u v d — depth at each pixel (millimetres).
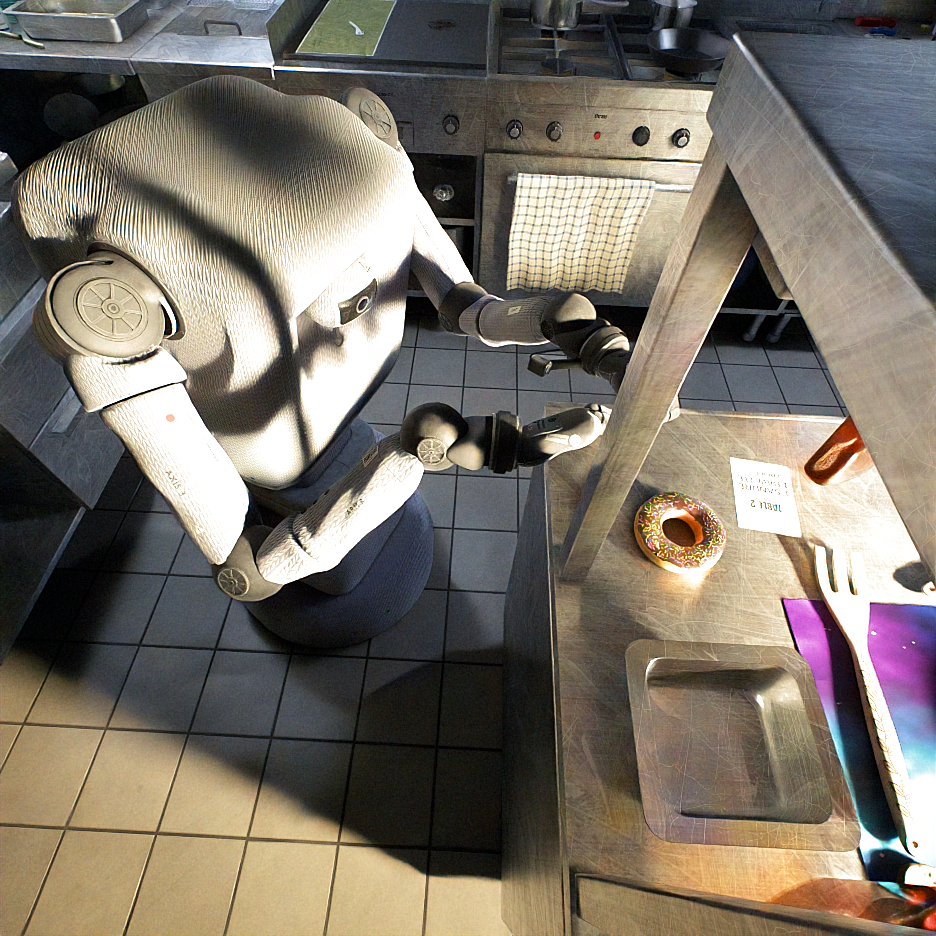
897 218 141
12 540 1431
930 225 139
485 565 1606
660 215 1775
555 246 1799
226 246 572
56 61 1497
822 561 626
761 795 494
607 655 568
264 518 1158
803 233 170
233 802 1239
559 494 685
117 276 545
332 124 717
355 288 704
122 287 544
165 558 1589
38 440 1311
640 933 295
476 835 1216
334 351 822
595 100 1515
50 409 1342
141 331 557
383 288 866
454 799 1255
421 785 1270
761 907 197
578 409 553
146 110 670
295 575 614
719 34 1766
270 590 631
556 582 615
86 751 1291
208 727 1329
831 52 214
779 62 206
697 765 507
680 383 352
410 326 2227
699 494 691
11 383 1226
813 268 164
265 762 1289
